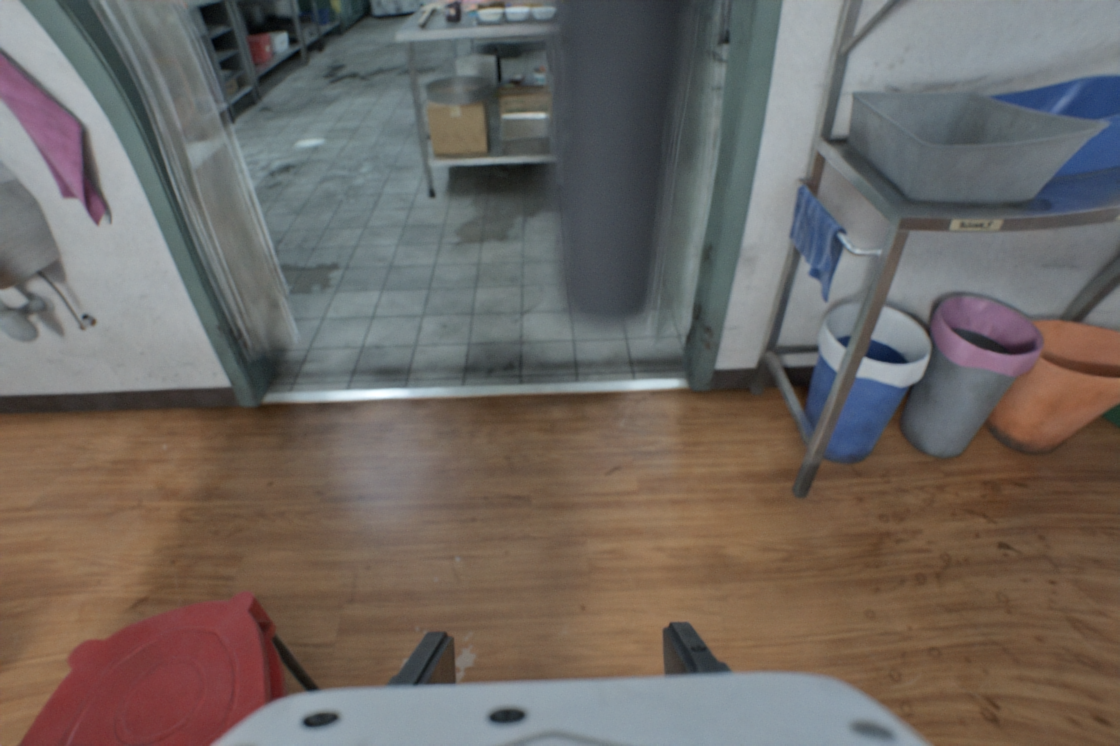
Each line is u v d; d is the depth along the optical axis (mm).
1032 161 1056
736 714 78
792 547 1517
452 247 2771
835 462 1720
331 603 1437
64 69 1291
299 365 2138
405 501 1664
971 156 1044
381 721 80
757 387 1927
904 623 1341
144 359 1846
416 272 2608
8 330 1590
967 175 1071
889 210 1108
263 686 827
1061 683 1239
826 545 1517
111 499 1687
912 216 1070
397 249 2770
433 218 3004
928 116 1319
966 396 1540
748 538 1542
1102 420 1814
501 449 1801
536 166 3483
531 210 3044
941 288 1729
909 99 1296
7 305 1579
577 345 2183
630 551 1523
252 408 1973
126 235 1553
